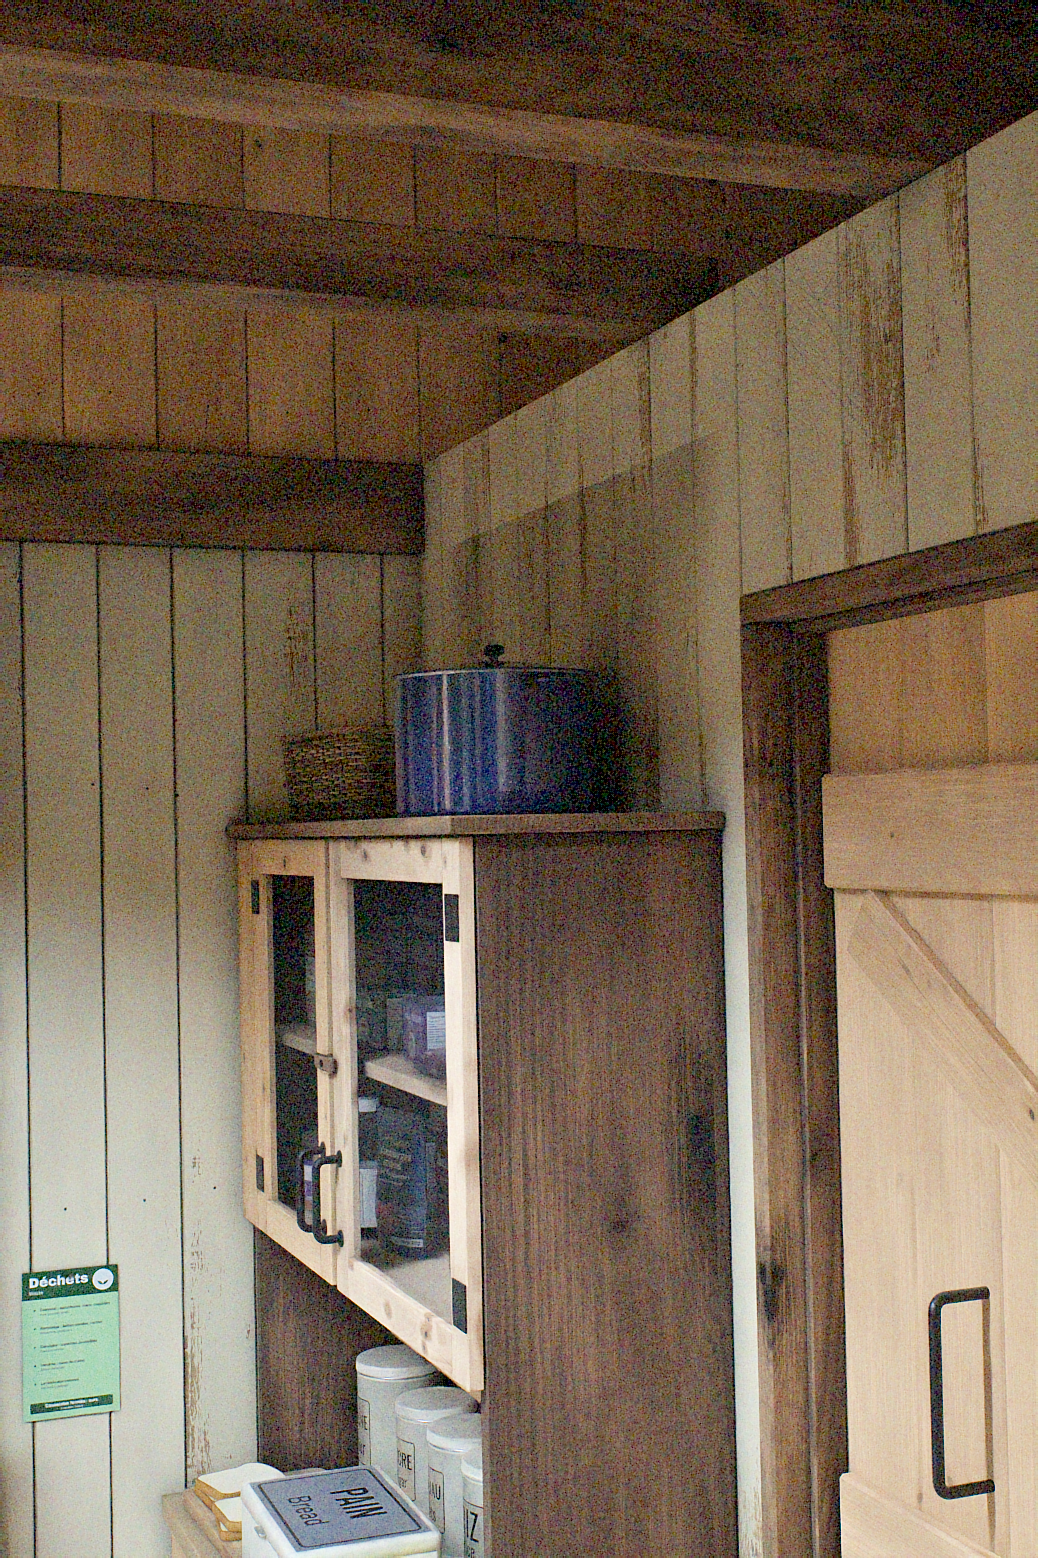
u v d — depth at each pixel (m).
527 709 2.194
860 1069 1.977
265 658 2.940
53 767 2.816
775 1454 1.985
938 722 1.840
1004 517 1.605
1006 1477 1.753
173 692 2.898
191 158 2.925
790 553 1.943
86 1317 2.803
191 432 2.910
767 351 1.981
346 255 2.077
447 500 2.913
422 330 3.054
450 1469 2.547
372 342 3.022
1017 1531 1.735
